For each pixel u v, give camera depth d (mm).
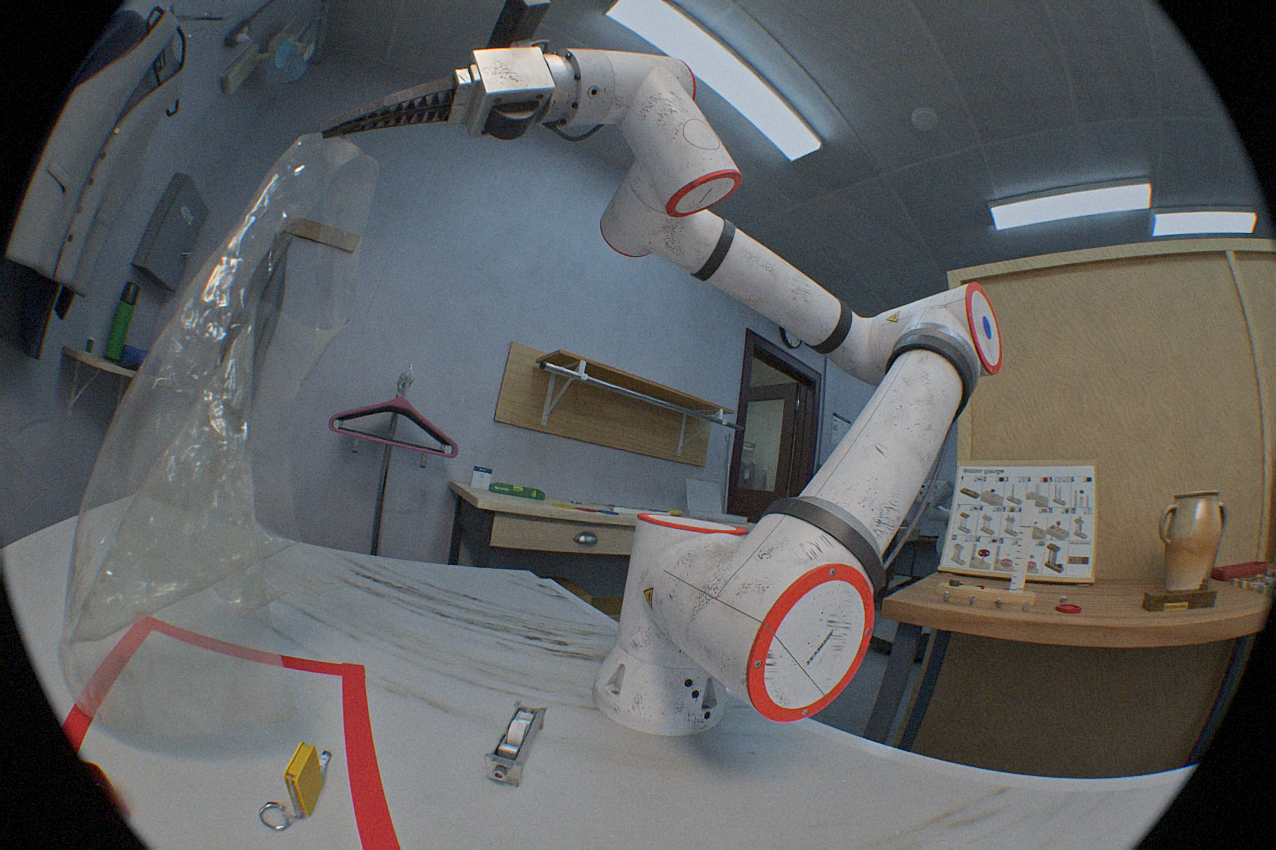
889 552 4382
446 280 1573
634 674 338
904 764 224
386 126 226
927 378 335
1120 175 746
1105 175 831
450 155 1552
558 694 357
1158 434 423
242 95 693
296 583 395
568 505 1568
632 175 357
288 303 1155
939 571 782
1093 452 608
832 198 2026
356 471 1327
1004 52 677
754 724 333
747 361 2727
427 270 1520
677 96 298
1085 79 483
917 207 1842
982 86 906
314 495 1211
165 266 654
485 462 1663
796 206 2185
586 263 2004
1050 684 508
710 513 2470
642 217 388
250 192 981
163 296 757
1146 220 806
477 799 173
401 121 233
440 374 1558
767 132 1597
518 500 1374
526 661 419
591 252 2023
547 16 1131
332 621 348
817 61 1171
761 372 6081
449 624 464
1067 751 344
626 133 328
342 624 352
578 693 368
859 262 2577
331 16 859
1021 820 83
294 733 153
